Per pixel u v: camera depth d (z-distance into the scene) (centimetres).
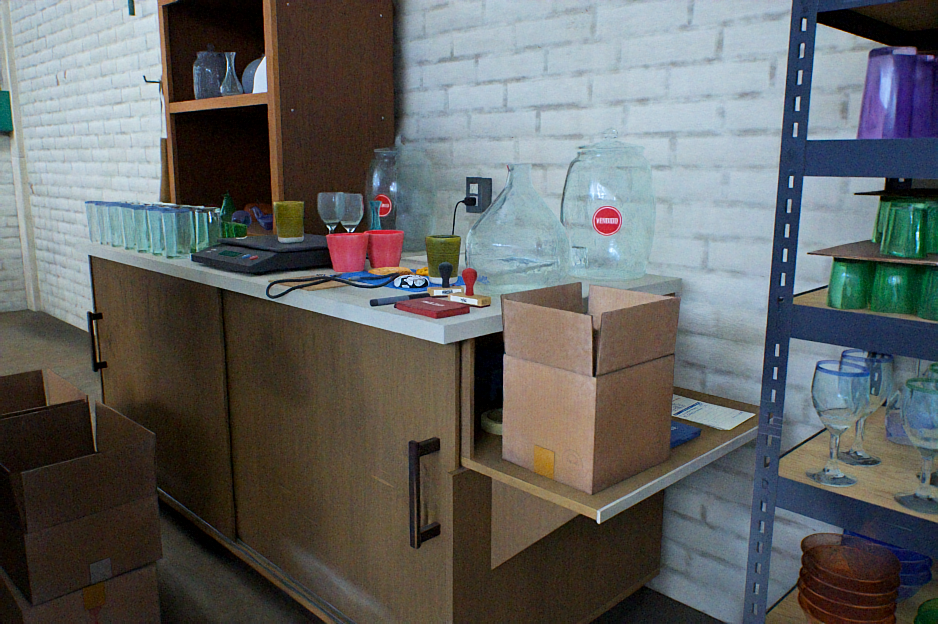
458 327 137.3
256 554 211.9
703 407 177.3
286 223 202.2
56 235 560.9
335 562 183.3
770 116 175.6
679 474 142.7
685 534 206.9
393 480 161.9
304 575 195.1
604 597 188.7
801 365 178.2
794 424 181.7
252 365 200.1
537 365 136.6
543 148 224.4
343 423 172.8
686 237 195.5
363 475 169.8
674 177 195.1
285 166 233.1
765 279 182.0
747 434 161.6
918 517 109.5
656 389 140.1
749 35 176.5
